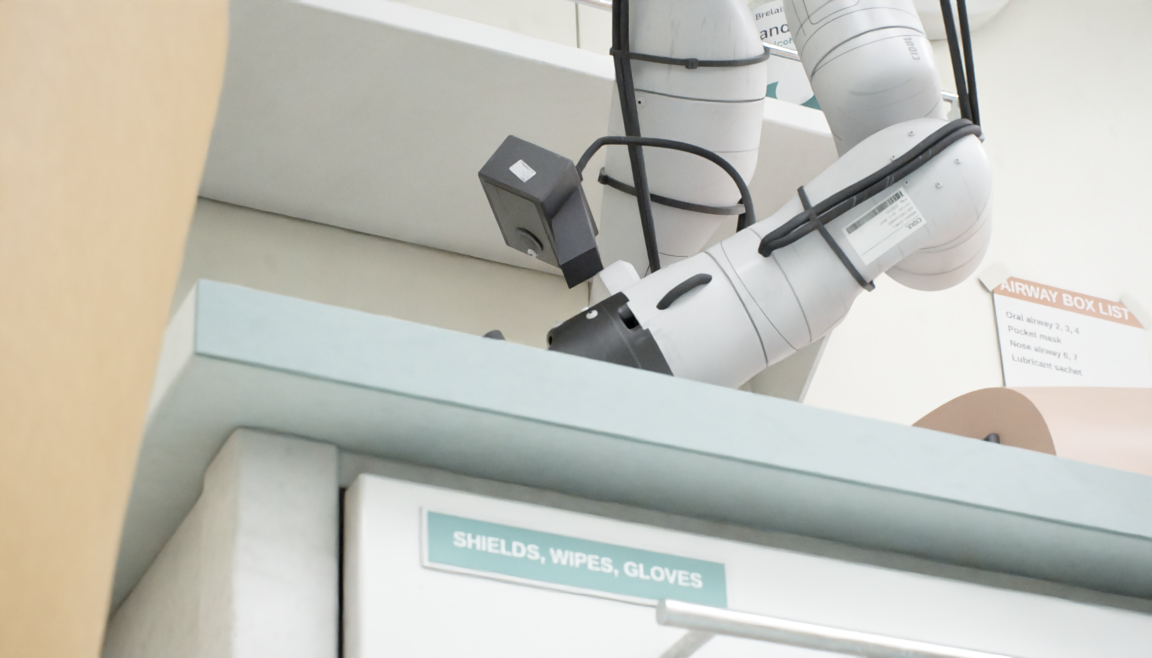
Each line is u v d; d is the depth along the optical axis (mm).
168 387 928
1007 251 2127
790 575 1005
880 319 2029
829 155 1789
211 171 1778
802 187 1402
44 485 529
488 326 1863
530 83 1707
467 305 1864
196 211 1802
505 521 959
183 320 925
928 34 2197
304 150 1762
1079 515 1045
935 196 1367
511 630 939
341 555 1042
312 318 931
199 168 664
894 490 1010
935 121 1390
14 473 513
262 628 912
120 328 589
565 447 973
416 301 1846
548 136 1759
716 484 1002
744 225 1615
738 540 1026
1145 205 2229
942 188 1367
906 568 1056
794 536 1040
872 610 1014
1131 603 1100
